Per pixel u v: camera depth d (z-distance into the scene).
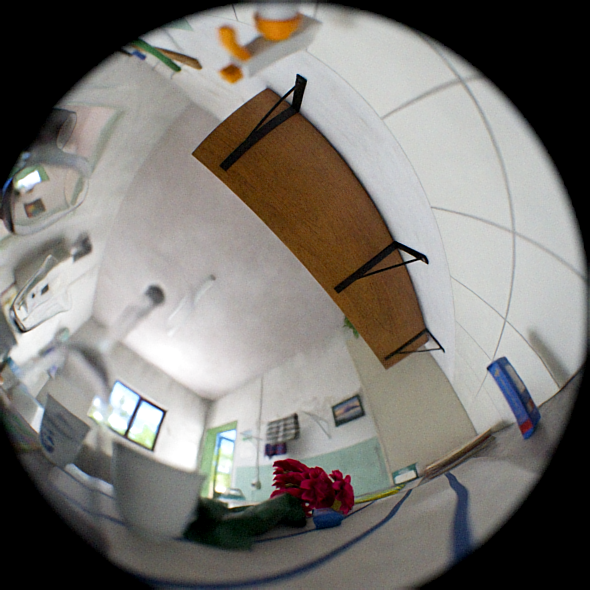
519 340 0.099
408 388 0.732
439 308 0.396
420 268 0.385
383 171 0.239
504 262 0.097
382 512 0.118
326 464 1.146
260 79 0.184
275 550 0.055
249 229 1.564
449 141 0.072
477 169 0.066
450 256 0.216
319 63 0.082
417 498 0.113
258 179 0.348
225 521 0.073
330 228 0.418
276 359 2.526
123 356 2.262
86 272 1.332
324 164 0.329
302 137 0.291
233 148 0.300
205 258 1.694
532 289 0.060
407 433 0.585
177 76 0.283
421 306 0.549
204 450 2.341
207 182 1.285
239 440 2.016
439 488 0.102
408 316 0.580
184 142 1.023
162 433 2.061
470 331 0.255
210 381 2.842
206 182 1.284
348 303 0.542
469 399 0.366
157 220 1.418
